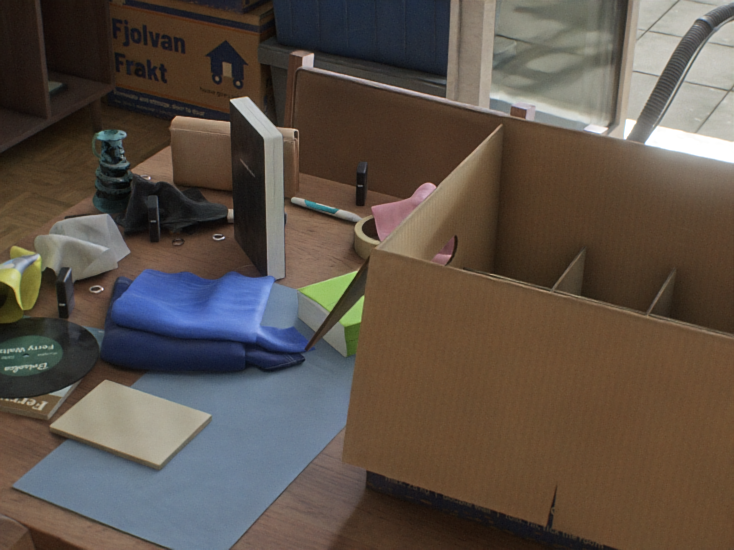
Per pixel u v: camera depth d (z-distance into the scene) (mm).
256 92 3937
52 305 1811
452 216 1535
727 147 4046
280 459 1538
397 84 3670
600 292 1665
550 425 1303
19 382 1642
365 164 2054
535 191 1642
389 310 1352
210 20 3902
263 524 1446
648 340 1251
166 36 4002
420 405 1354
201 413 1595
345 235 1986
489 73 3024
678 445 1255
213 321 1701
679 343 1240
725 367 1226
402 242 1414
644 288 1636
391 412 1368
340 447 1561
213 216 1982
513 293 1297
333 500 1481
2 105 3837
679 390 1247
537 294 1288
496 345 1313
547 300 1285
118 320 1694
